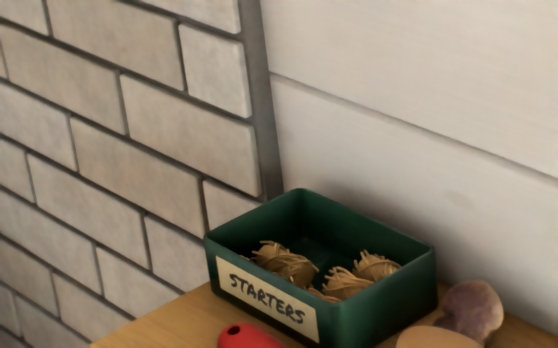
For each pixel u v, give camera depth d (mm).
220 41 1122
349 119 1074
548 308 980
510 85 926
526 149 937
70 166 1414
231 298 1055
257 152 1155
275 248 1071
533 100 915
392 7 987
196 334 1033
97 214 1407
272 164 1164
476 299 957
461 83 962
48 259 1543
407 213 1062
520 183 954
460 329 954
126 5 1216
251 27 1108
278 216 1103
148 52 1215
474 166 984
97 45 1280
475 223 1006
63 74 1349
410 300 1002
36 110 1426
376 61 1023
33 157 1474
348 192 1111
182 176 1248
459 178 1001
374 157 1068
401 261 1042
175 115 1219
